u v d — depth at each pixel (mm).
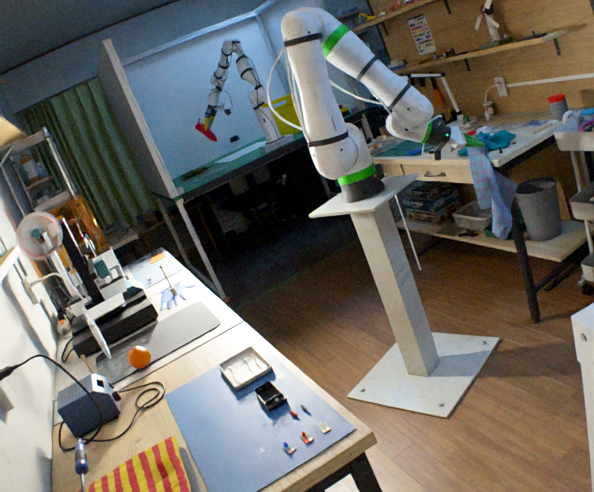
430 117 1610
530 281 1948
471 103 2570
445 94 2715
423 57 2716
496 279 2471
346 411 813
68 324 1809
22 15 3054
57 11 3367
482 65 2365
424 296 2616
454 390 1844
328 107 1503
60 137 4424
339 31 1565
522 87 2211
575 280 2161
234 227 4921
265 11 3857
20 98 4310
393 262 1842
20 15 3032
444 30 2466
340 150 1546
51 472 956
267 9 3812
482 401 1742
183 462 805
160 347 1336
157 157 2869
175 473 760
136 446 937
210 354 1195
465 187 2956
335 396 2133
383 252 1825
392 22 2786
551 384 1659
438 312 2420
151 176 3313
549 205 2116
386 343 2357
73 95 4451
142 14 4639
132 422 1021
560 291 2139
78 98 4468
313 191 4761
